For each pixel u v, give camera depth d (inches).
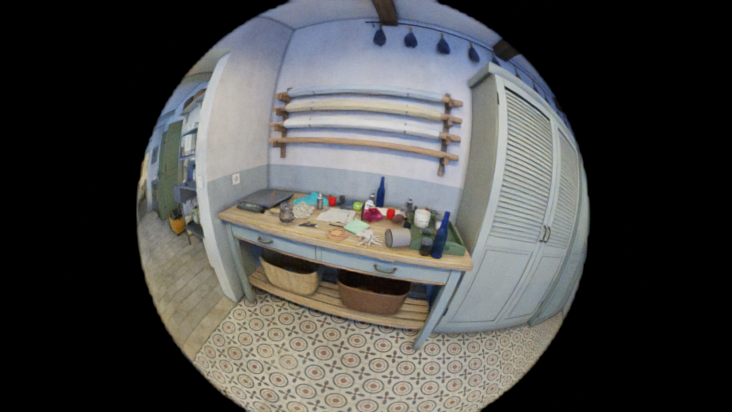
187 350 17.85
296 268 66.24
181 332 24.16
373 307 49.75
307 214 47.97
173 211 75.10
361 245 37.39
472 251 40.39
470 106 44.48
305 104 49.82
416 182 56.83
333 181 62.09
